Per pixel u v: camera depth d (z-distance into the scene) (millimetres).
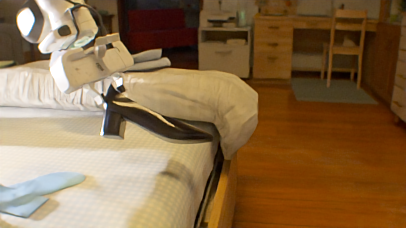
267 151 2091
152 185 671
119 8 4449
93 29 711
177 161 784
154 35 5431
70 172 706
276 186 1686
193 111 975
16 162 756
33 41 743
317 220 1403
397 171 1795
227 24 3879
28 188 638
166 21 6032
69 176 686
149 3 9164
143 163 764
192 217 757
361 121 2602
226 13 3844
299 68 4155
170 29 5884
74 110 1120
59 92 1058
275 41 3673
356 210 1460
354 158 1971
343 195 1585
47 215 563
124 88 756
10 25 1862
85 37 701
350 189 1635
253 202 1552
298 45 4184
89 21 698
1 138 899
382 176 1748
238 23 4274
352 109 2904
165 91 965
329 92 3452
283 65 3736
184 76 995
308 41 4148
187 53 6165
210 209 997
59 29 645
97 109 1076
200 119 995
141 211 584
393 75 2759
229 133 948
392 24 2851
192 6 6482
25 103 1118
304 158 1988
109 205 593
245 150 2110
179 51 6432
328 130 2423
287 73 3755
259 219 1424
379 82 3105
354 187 1652
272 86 3716
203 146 930
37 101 1092
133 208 589
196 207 814
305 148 2126
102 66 717
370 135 2317
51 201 606
